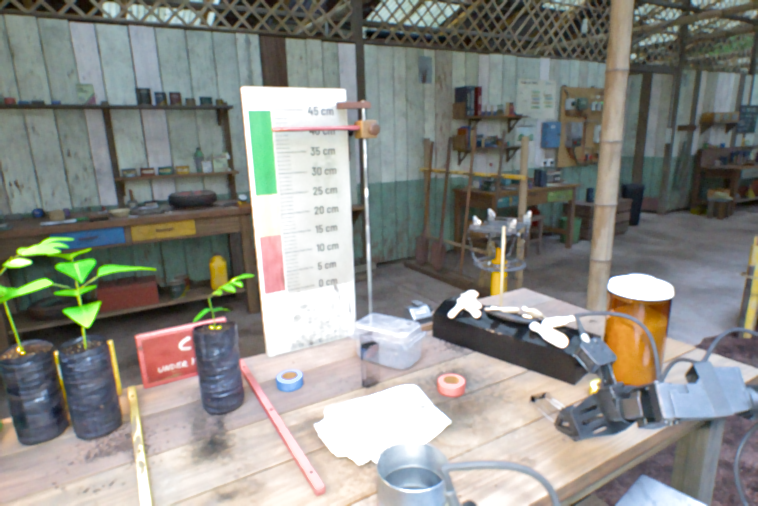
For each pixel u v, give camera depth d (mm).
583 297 3924
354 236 4759
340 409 934
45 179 3385
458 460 829
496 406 989
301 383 1083
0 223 2839
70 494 774
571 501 877
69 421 977
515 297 1635
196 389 1087
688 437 1147
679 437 1053
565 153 6024
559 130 5819
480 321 1231
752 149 8029
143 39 3515
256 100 1089
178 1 4577
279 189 1158
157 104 3529
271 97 1105
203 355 949
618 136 2305
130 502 753
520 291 1695
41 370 884
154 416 987
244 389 1083
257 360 1223
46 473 825
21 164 3299
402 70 4658
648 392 701
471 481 778
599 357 731
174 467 831
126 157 3612
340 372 1149
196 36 3688
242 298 4132
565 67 5779
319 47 4195
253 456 854
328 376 1131
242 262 3712
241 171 4068
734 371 636
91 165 3508
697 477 1143
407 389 970
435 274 4527
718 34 6573
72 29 3292
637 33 6087
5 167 3258
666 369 695
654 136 7433
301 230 1209
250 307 3749
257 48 3934
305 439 898
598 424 720
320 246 1245
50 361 901
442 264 4625
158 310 3896
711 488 1172
